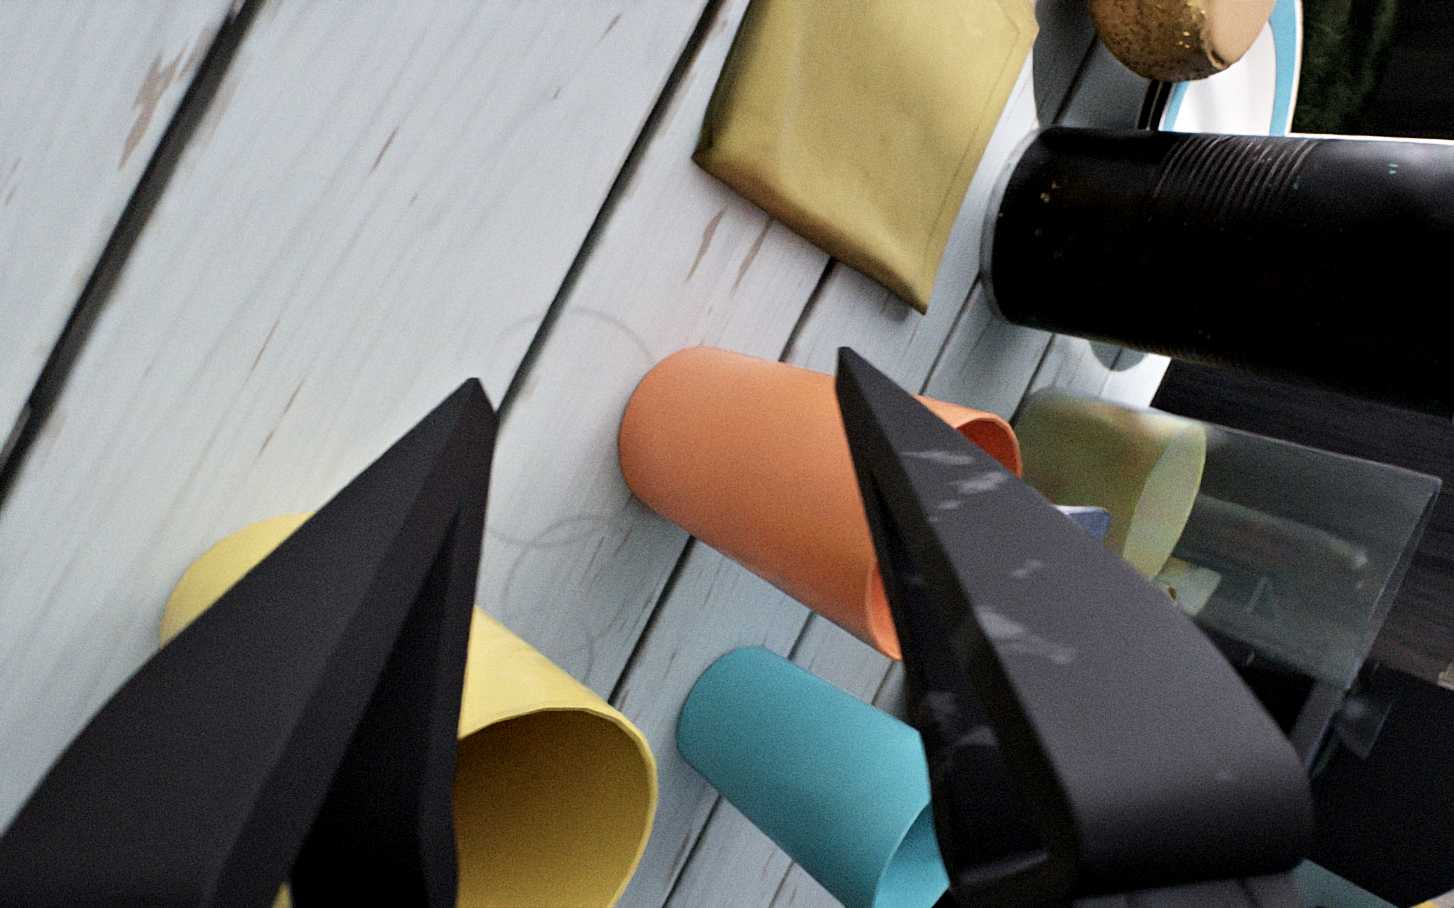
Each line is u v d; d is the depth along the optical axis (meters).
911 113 0.321
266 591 0.083
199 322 0.182
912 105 0.320
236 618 0.080
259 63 0.174
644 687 0.330
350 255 0.200
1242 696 0.068
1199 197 0.325
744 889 0.443
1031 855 0.102
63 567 0.179
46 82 0.151
